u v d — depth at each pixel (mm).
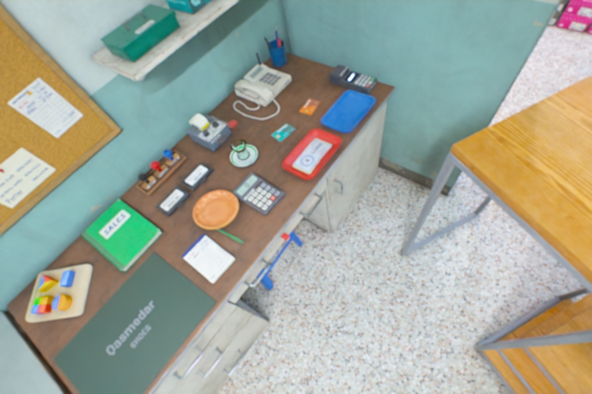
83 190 1059
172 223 1093
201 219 1065
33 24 745
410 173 1860
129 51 799
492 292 1536
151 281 989
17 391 878
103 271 1036
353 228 1815
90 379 865
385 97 1250
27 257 1011
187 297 946
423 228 1754
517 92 2149
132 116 1074
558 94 886
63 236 1079
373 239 1764
